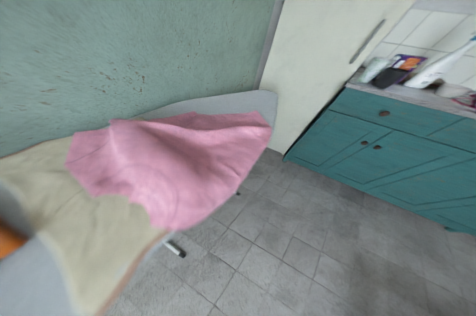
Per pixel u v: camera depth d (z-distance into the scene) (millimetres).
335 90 812
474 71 757
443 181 811
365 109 727
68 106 353
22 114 306
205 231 920
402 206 1085
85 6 279
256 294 739
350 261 883
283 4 716
